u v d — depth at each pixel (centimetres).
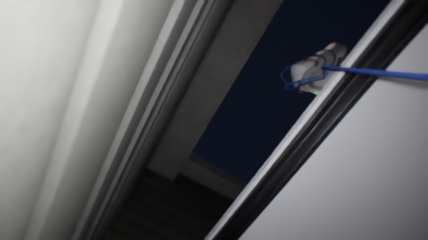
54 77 11.2
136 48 19.4
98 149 24.8
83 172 23.2
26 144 11.8
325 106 51.8
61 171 16.3
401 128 56.1
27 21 7.9
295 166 54.9
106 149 29.9
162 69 38.6
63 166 16.2
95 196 36.0
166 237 204.1
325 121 50.1
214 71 230.3
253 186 63.2
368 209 66.6
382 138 57.2
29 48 8.6
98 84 14.7
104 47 12.9
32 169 13.9
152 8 18.0
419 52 48.9
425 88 52.0
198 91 238.7
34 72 9.6
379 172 61.4
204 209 269.8
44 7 8.3
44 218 18.2
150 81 31.1
